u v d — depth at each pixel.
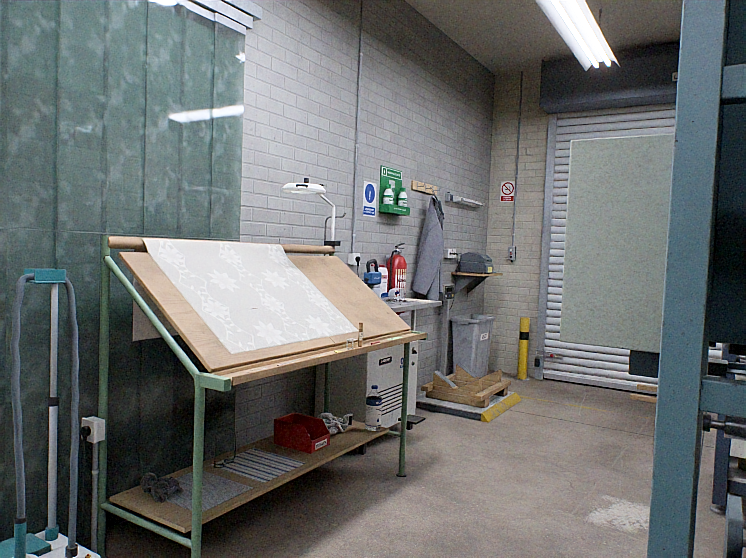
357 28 3.783
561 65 5.247
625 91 4.956
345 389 3.465
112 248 2.140
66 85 2.164
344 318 2.707
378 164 4.112
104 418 2.145
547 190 5.632
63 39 2.144
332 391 3.516
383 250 4.245
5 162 1.999
